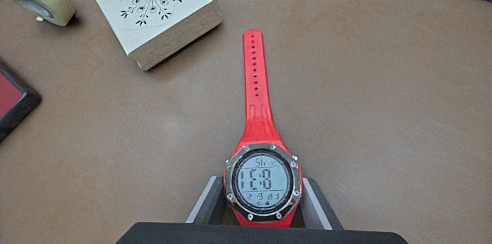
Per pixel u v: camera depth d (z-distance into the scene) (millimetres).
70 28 224
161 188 154
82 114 185
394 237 64
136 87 187
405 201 131
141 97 183
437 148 138
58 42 219
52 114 189
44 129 185
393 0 181
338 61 169
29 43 225
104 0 184
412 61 160
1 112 185
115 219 151
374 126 148
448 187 130
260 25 191
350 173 140
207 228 70
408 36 168
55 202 161
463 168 132
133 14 174
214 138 161
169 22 165
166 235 67
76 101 191
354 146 145
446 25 167
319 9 188
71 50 213
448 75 153
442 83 152
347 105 156
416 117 146
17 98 188
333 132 151
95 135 176
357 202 134
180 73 185
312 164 145
